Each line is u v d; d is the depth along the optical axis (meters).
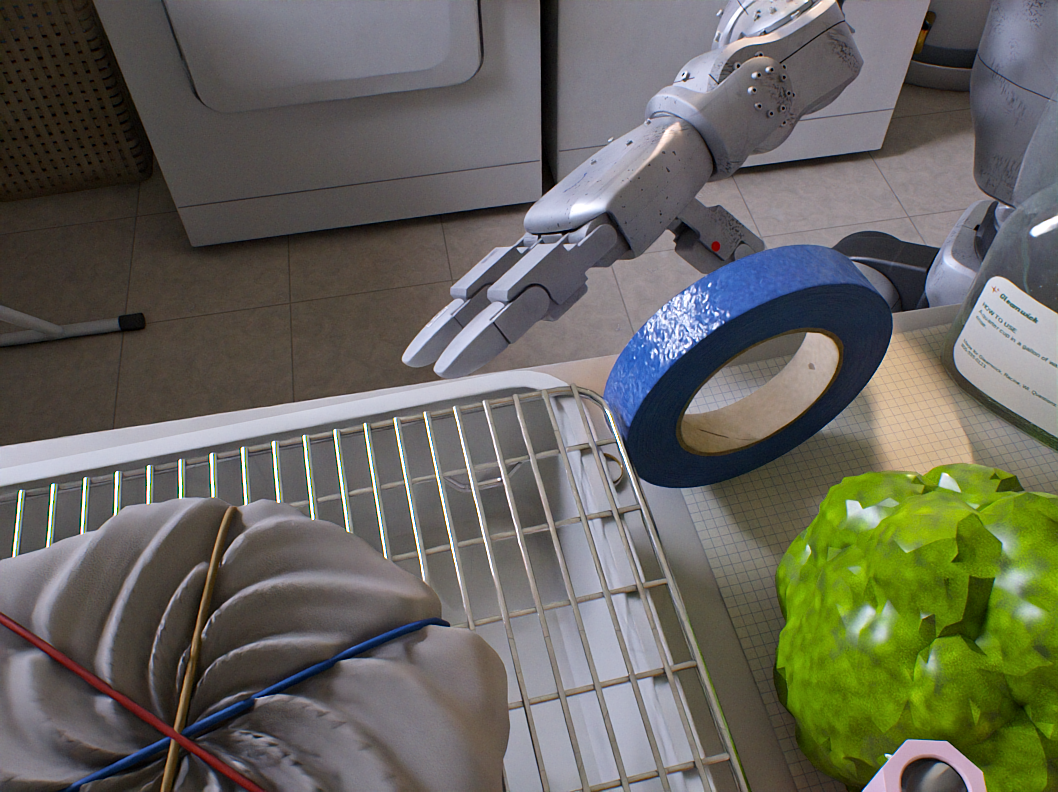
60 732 0.269
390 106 1.665
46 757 0.271
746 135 0.468
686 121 0.464
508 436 0.428
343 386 1.657
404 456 0.382
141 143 1.954
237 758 0.272
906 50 1.786
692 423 0.446
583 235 0.434
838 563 0.324
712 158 0.472
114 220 1.930
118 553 0.309
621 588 0.348
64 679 0.281
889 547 0.303
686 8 1.637
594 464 0.384
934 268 0.762
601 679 0.387
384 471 0.426
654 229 0.440
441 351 0.472
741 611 0.423
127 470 0.383
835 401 0.445
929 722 0.286
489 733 0.290
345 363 1.688
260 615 0.298
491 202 1.876
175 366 1.692
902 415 0.487
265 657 0.288
